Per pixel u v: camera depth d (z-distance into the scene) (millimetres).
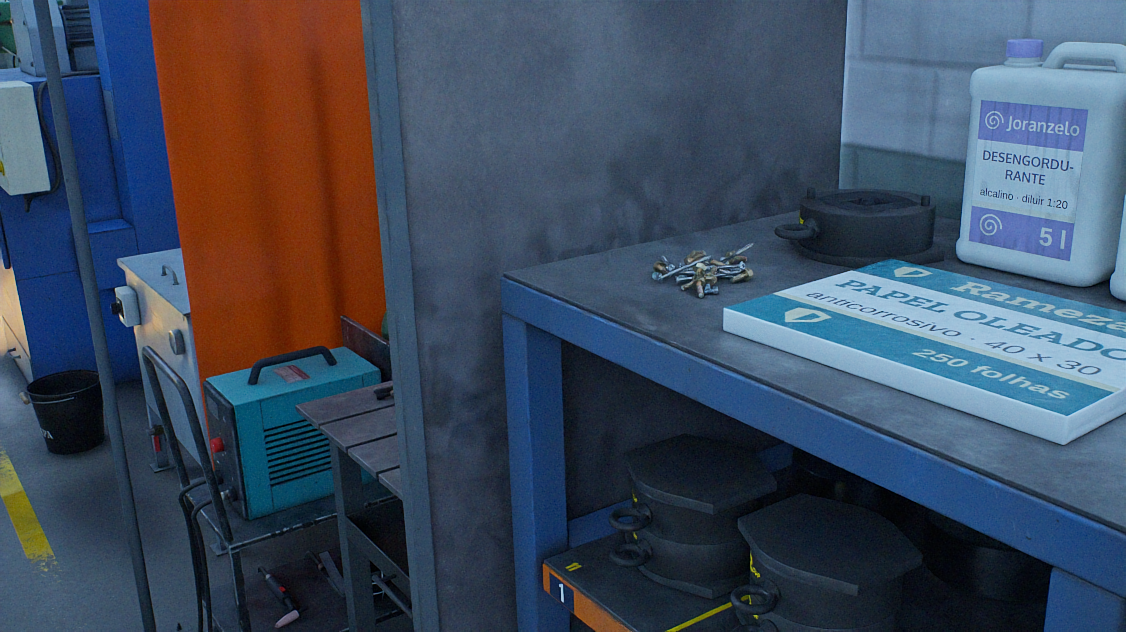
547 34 1481
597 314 1301
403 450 1511
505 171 1496
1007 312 1163
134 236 4580
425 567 1568
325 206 2965
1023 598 1406
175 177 2731
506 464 1623
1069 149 1292
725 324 1212
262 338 2946
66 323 4707
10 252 4514
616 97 1571
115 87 4396
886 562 1246
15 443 4320
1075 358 1029
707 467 1489
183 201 2758
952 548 1429
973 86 1372
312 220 2944
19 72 4832
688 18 1610
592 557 1542
